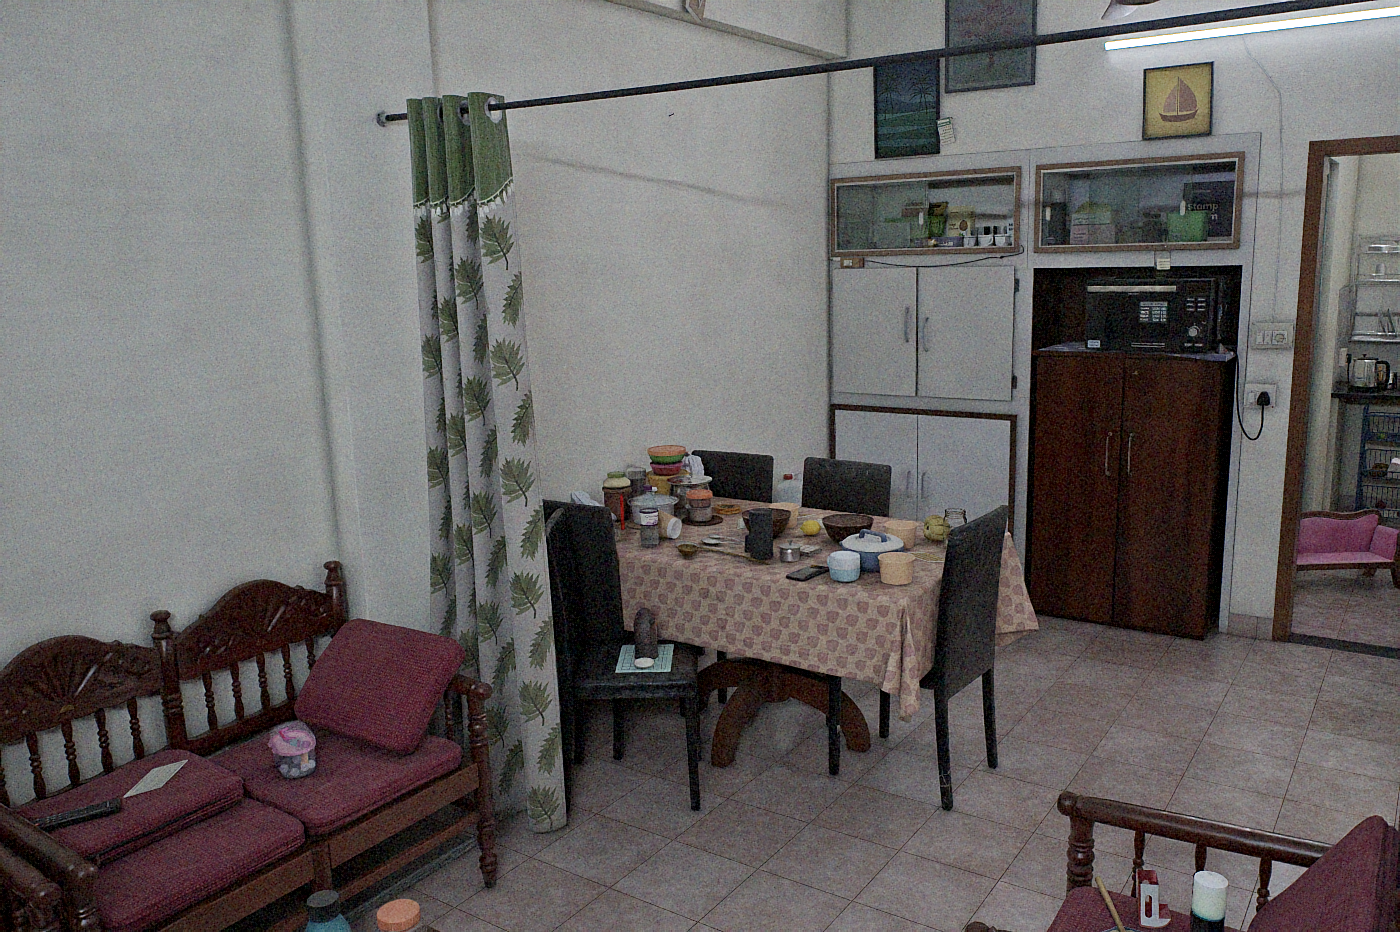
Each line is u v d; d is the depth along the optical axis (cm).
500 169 298.3
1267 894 209.2
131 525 280.8
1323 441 635.8
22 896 206.2
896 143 541.2
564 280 407.8
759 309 522.0
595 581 379.6
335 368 320.1
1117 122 482.6
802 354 559.9
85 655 268.0
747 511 400.3
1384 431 690.1
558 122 397.6
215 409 297.2
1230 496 483.1
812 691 395.3
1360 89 429.3
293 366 316.1
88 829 243.6
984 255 526.8
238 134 295.5
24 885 206.3
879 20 536.1
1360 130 431.7
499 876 316.9
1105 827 333.5
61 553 266.9
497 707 332.8
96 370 270.0
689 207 468.4
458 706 350.8
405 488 340.2
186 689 297.3
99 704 271.9
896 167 544.0
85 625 273.3
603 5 411.9
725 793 362.1
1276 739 388.2
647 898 304.0
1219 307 473.1
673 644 372.2
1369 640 480.1
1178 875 306.8
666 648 368.6
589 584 381.4
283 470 316.4
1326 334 596.3
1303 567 546.8
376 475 330.5
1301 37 437.4
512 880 314.7
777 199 526.7
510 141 378.8
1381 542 556.8
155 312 281.0
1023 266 517.0
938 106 524.8
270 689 319.2
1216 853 317.2
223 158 292.6
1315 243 447.3
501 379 305.1
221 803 262.1
